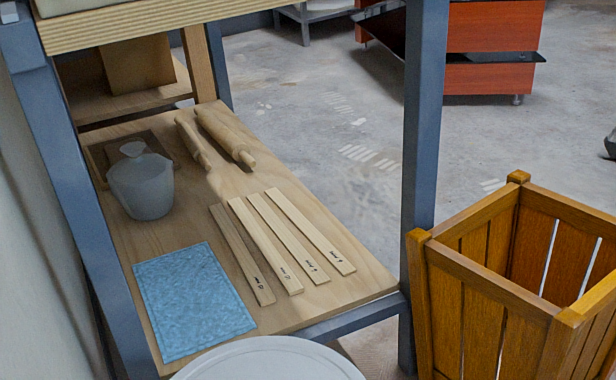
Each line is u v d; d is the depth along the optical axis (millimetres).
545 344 832
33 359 514
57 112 649
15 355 452
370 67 2762
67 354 723
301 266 1178
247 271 1170
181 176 1549
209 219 1362
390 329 1343
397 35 2524
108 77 2187
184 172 1566
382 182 1888
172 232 1331
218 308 1095
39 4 575
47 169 677
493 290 883
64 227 1347
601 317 901
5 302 481
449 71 2220
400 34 2531
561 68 2527
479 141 2052
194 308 1102
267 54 3067
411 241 975
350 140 2158
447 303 1007
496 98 2334
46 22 582
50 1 578
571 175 1812
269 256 1204
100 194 1508
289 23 3503
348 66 2802
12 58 585
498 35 2104
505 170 1874
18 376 439
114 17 606
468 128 2143
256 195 1420
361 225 1699
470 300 950
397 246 1599
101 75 2458
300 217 1321
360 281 1126
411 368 1212
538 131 2070
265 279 1159
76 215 721
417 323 1090
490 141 2044
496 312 911
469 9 2072
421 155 912
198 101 2152
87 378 834
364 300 1093
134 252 1280
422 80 837
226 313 1082
